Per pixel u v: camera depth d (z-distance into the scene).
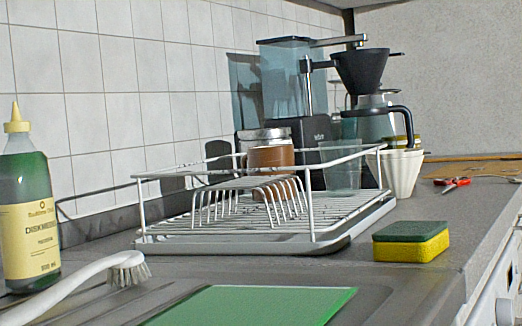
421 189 1.391
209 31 1.497
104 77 1.163
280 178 0.982
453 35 2.182
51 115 1.044
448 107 2.211
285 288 0.707
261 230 0.869
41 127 1.024
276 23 1.826
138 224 1.220
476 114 2.175
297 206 1.078
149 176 0.925
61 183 1.056
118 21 1.206
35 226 0.799
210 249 0.893
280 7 1.856
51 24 1.054
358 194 1.161
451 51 2.190
